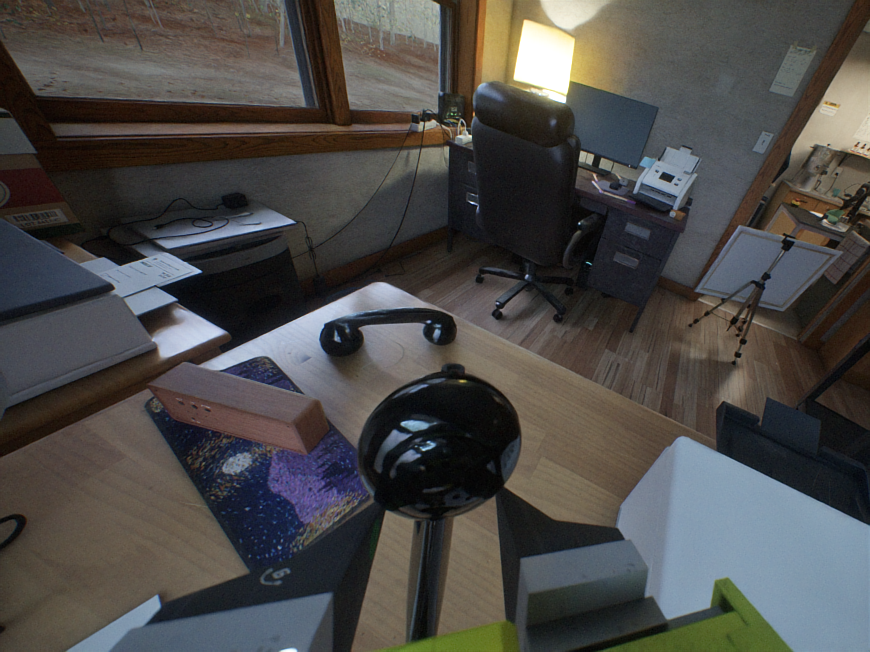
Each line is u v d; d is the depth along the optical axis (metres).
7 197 0.677
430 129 1.978
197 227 1.052
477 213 1.769
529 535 0.108
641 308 2.021
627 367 1.855
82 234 0.951
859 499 0.467
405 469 0.108
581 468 0.499
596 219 1.775
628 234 1.822
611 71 2.174
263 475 0.388
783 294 2.171
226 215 1.144
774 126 2.001
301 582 0.083
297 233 1.510
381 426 0.111
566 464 0.498
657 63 2.063
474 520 0.408
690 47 1.967
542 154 1.274
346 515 0.377
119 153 0.941
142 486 0.356
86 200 0.933
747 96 1.980
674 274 2.701
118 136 0.937
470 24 1.975
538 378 0.623
